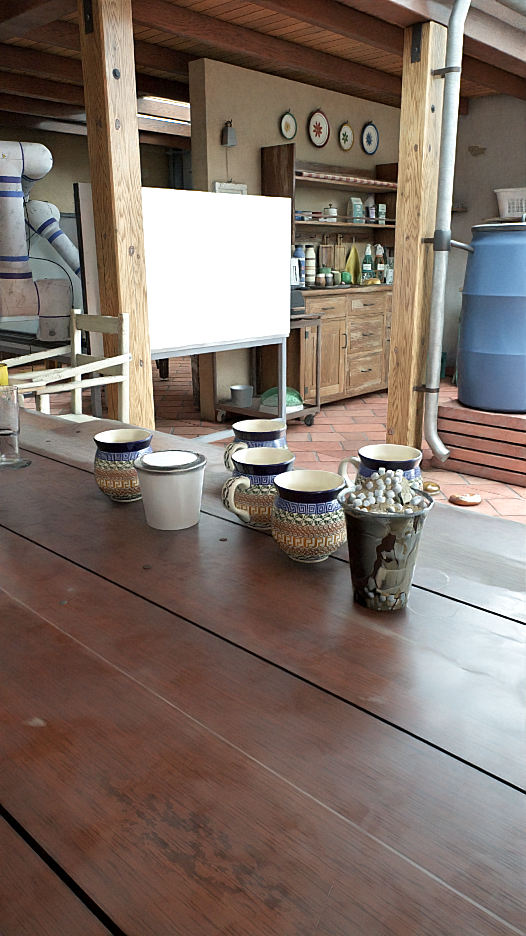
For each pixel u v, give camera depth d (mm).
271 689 584
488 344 3487
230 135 4490
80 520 962
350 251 5730
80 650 643
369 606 714
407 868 413
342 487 799
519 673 605
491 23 3567
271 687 587
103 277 2911
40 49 4530
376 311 5410
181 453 957
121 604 728
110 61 2632
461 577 784
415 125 3355
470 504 3275
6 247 3145
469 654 634
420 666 617
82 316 2548
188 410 5347
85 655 635
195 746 517
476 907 388
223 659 628
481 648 644
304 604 727
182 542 886
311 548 798
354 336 5257
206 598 741
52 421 1602
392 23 4063
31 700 572
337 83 5483
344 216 5125
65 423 1582
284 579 783
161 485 899
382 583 698
